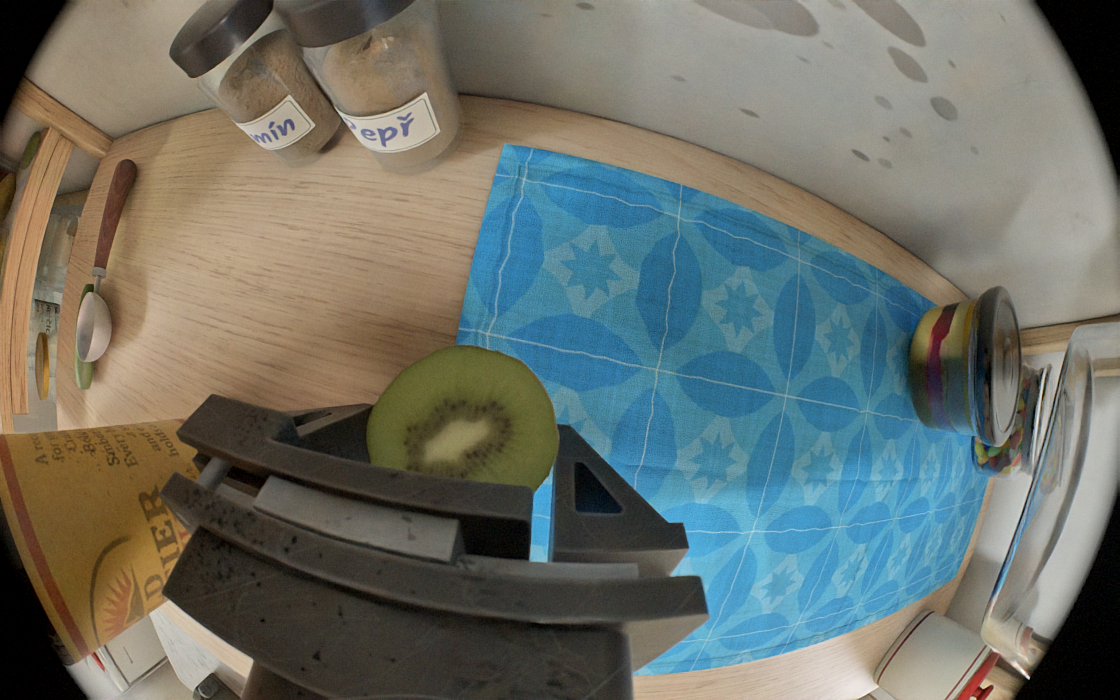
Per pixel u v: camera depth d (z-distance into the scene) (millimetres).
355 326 137
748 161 153
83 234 124
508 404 101
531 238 142
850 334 147
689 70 109
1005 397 79
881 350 148
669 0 79
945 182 91
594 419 137
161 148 136
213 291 133
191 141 138
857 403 145
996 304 80
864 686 131
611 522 80
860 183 130
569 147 148
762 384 142
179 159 136
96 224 127
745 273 146
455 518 55
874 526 141
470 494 57
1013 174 51
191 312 131
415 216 142
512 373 103
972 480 149
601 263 143
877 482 140
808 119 109
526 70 129
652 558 75
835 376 145
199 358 130
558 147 147
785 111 111
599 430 136
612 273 143
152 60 73
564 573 53
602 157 148
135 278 129
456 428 100
